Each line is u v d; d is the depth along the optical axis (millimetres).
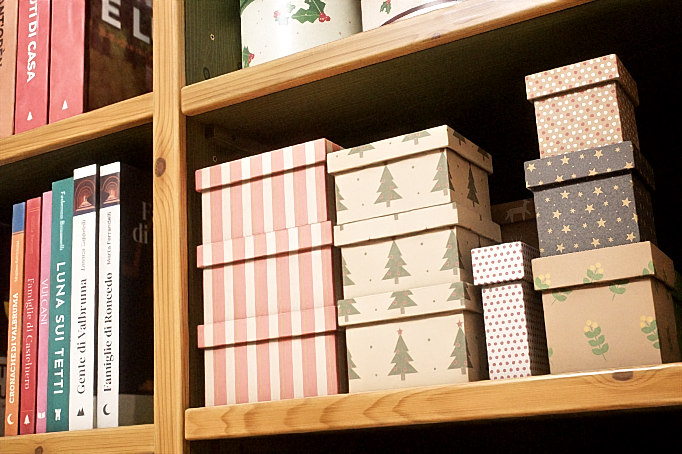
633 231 641
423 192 715
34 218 942
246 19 904
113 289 870
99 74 967
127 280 880
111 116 891
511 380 641
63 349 886
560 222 667
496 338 674
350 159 751
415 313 696
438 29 724
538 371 670
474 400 651
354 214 744
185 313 804
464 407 654
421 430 887
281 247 778
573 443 894
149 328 895
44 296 915
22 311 925
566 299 652
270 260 786
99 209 902
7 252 997
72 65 954
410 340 699
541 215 675
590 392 611
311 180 779
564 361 644
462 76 799
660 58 784
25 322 919
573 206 665
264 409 739
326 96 826
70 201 919
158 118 853
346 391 740
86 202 904
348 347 725
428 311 691
